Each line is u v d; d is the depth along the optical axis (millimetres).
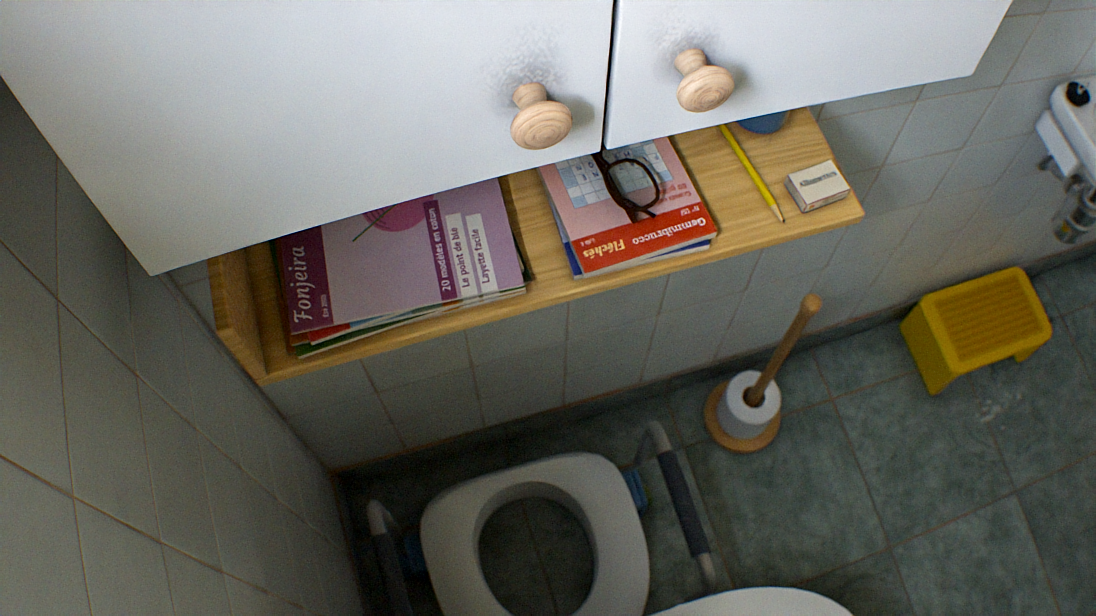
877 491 1677
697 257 781
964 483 1677
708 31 455
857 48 503
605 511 1503
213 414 936
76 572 486
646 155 801
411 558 1522
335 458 1568
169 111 388
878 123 1044
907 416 1739
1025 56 978
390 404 1411
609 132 520
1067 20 920
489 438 1692
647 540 1650
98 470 573
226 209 472
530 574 1626
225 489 897
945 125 1095
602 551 1482
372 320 734
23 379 488
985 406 1744
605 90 481
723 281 1359
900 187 1234
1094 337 1805
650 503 1642
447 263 749
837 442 1720
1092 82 1058
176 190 442
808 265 1403
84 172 402
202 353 959
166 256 492
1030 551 1611
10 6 294
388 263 750
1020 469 1684
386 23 385
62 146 379
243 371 1169
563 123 449
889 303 1722
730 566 1626
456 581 1456
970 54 539
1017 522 1638
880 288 1619
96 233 692
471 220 766
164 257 492
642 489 1569
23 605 404
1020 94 1068
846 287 1555
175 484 738
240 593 829
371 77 415
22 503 442
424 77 428
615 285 781
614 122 511
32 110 350
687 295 1367
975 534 1632
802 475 1695
